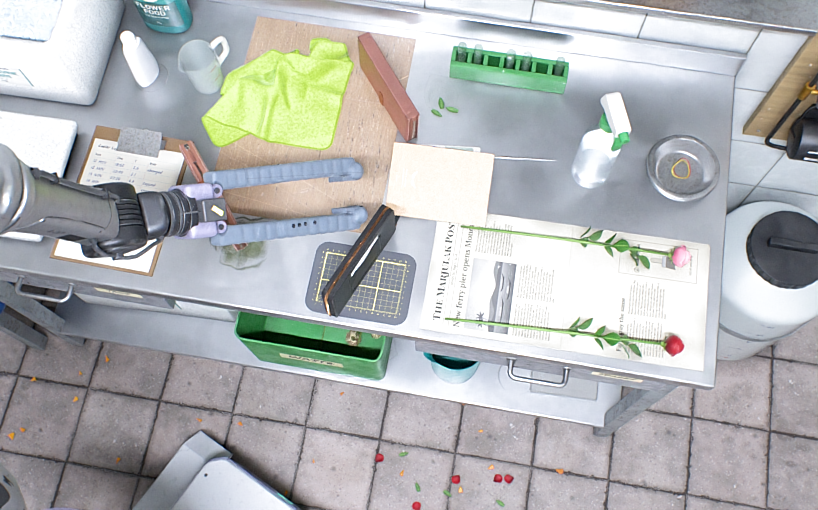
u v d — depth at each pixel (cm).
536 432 226.7
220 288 150.7
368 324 148.1
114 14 165.4
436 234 153.0
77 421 229.5
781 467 222.8
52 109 162.9
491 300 148.8
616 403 212.9
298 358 203.1
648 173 153.6
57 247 153.2
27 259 153.0
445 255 151.7
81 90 157.9
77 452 226.8
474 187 153.3
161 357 234.9
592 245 151.9
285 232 131.6
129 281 151.3
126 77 164.9
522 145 158.9
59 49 147.1
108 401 231.1
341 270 140.1
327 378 216.1
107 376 233.4
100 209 103.0
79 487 223.8
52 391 232.3
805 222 194.3
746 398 228.8
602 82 163.0
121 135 159.2
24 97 163.8
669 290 148.9
